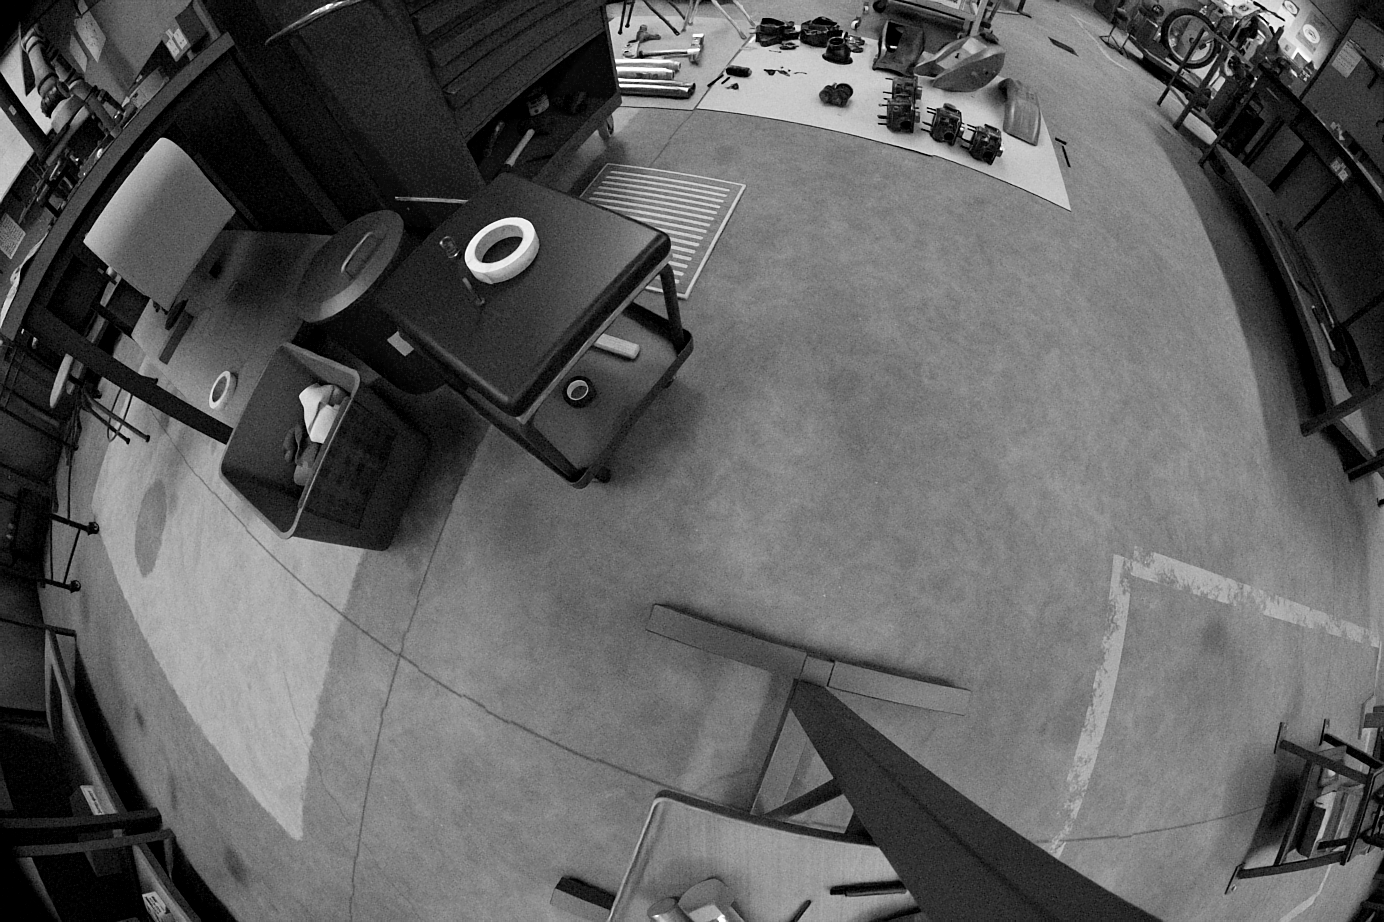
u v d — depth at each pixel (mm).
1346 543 770
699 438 928
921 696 696
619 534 860
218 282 895
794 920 241
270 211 1058
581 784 688
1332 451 922
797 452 918
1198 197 1432
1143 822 580
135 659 608
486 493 884
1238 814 508
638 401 853
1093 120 1566
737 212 1155
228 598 755
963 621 798
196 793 493
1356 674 550
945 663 770
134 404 987
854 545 854
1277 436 943
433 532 852
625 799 681
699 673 771
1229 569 796
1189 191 1437
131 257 242
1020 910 93
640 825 662
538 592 817
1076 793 642
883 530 863
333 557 821
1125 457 915
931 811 197
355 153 774
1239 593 767
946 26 1878
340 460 633
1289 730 569
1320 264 1046
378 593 799
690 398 959
